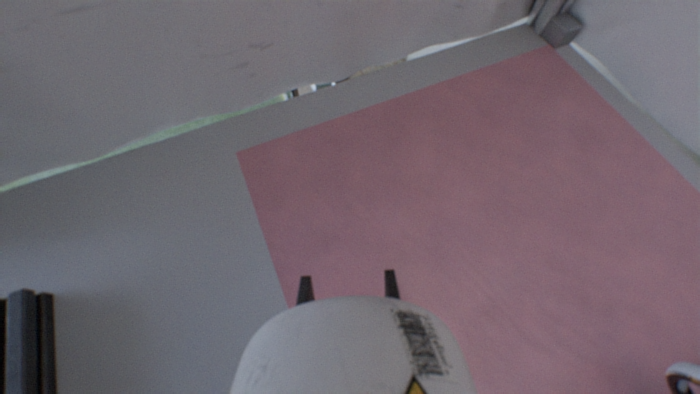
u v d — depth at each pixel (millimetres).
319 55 348
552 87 384
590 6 384
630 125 360
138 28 258
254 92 354
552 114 366
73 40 245
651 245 299
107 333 263
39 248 294
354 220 308
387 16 342
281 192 320
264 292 279
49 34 235
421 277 284
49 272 285
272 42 316
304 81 376
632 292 280
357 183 325
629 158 341
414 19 362
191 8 257
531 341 263
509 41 420
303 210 312
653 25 340
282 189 322
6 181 319
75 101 281
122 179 326
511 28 431
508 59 404
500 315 271
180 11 256
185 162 335
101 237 299
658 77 349
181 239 299
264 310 272
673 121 351
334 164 335
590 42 403
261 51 317
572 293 279
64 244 296
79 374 250
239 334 264
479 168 334
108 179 326
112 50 263
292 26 311
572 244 299
